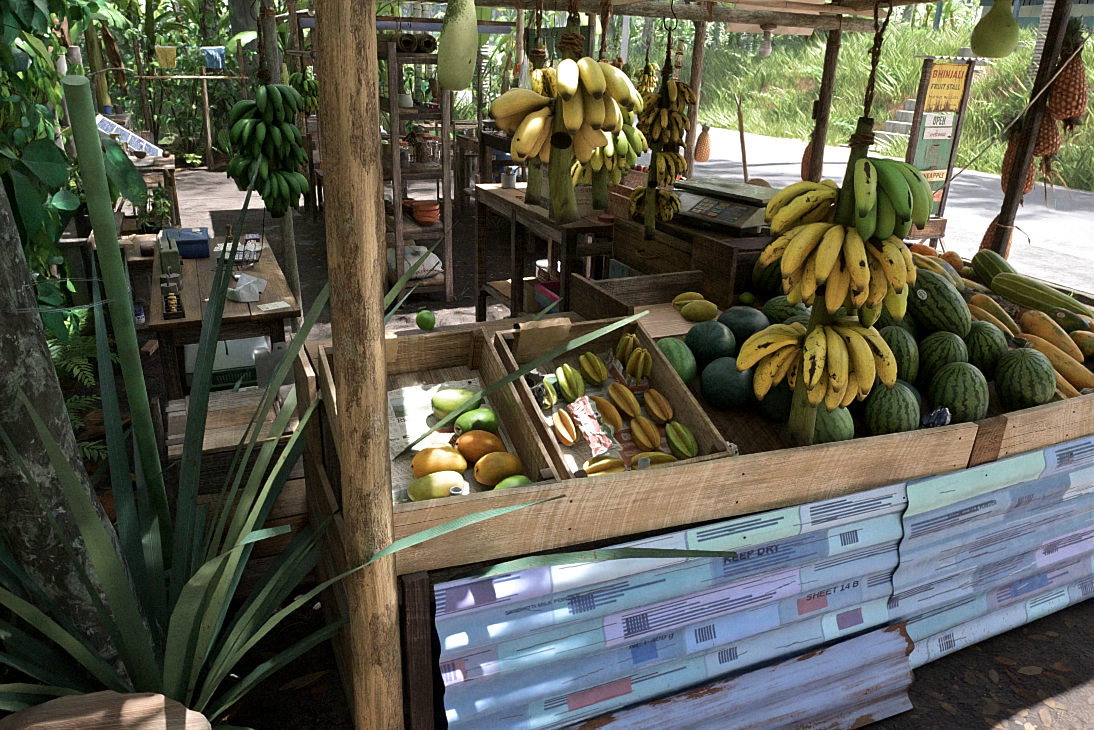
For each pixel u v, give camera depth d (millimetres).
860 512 1960
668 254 2878
